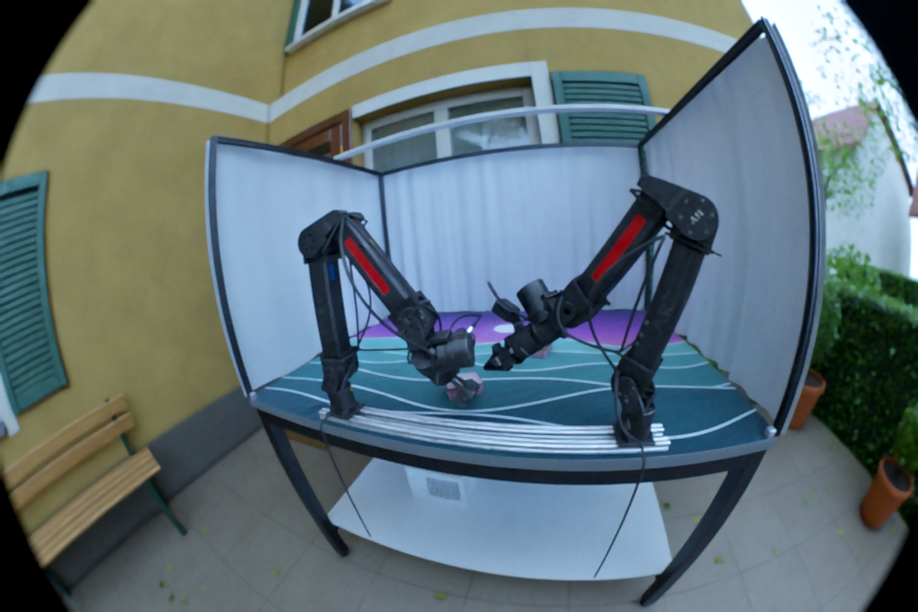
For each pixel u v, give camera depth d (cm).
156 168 87.7
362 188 130.2
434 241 145.1
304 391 73.0
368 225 138.0
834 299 67.4
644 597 54.5
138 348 90.5
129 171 67.0
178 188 110.2
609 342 88.6
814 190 16.5
